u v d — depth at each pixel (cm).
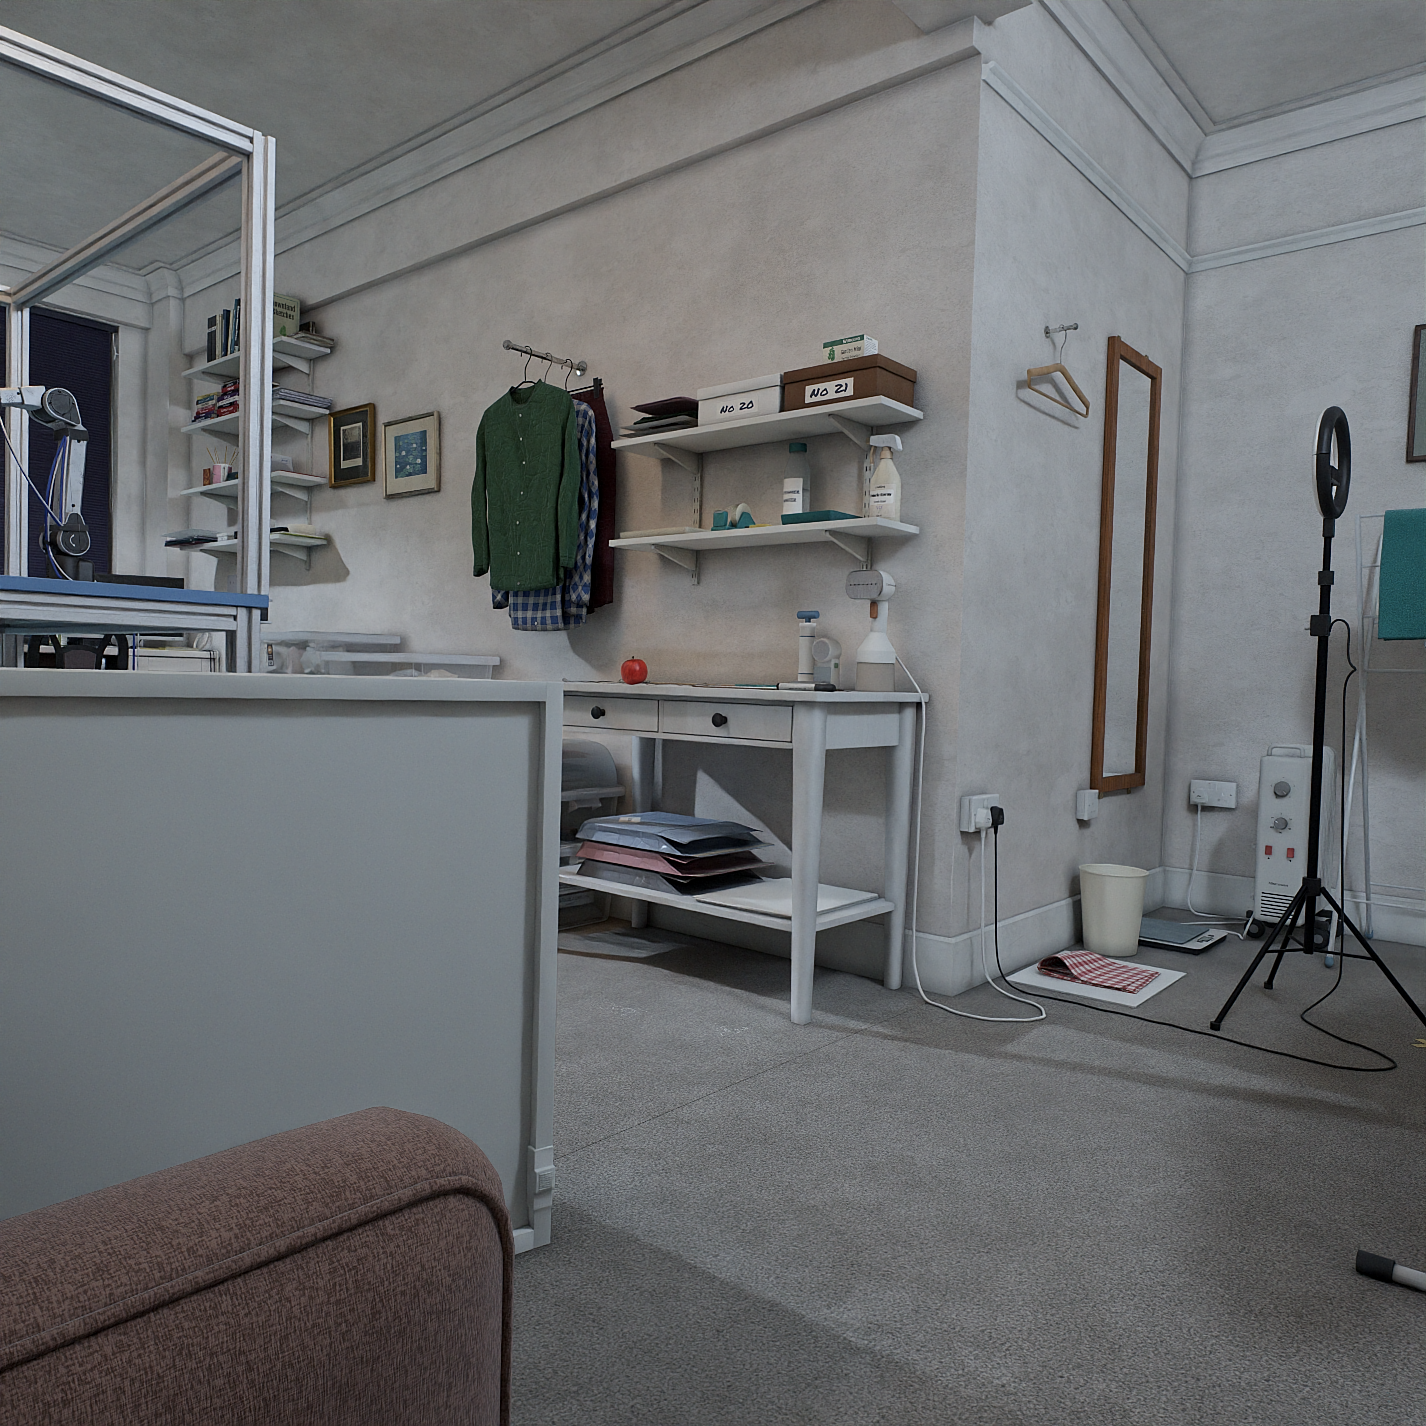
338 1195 37.4
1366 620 348.2
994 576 280.4
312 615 469.0
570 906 332.7
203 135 178.9
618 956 297.9
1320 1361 125.8
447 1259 39.0
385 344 431.3
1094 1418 114.9
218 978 121.9
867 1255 146.3
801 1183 166.7
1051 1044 234.7
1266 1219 159.4
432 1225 38.9
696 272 324.0
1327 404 355.0
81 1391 29.8
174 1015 119.4
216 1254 33.9
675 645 330.5
